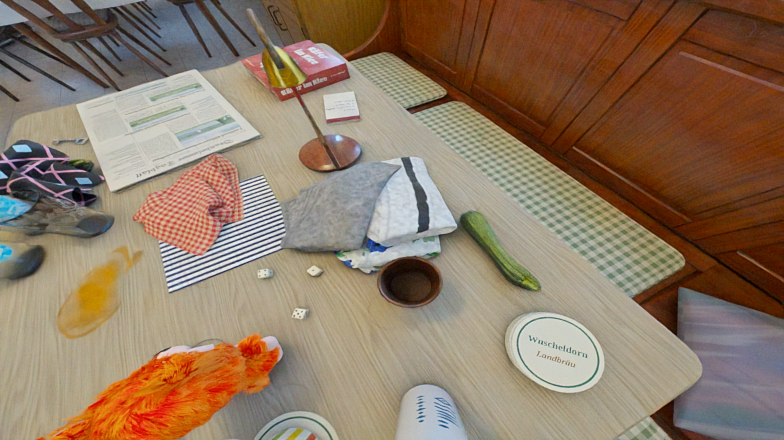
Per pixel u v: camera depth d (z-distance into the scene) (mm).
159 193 439
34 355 325
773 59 402
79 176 454
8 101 1958
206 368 198
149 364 195
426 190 380
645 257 623
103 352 324
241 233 408
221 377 199
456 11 857
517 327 303
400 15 1115
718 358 470
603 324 317
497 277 354
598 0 534
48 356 324
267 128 546
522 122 905
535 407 277
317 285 359
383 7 1190
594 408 274
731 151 506
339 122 541
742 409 426
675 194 636
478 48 870
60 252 404
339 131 532
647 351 300
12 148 422
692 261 646
